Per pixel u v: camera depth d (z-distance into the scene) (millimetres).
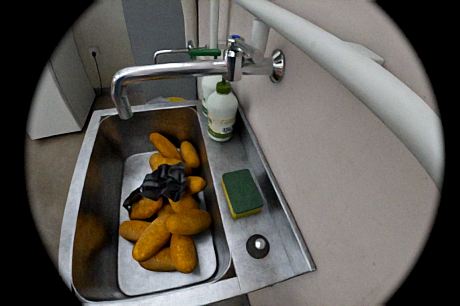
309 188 261
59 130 1425
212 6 450
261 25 228
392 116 90
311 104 230
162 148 605
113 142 574
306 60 224
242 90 475
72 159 1358
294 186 300
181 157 643
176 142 684
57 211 1081
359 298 182
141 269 440
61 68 1207
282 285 401
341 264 211
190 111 595
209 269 460
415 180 122
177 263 361
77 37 1405
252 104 423
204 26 866
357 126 170
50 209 1079
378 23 125
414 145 81
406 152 127
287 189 324
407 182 128
